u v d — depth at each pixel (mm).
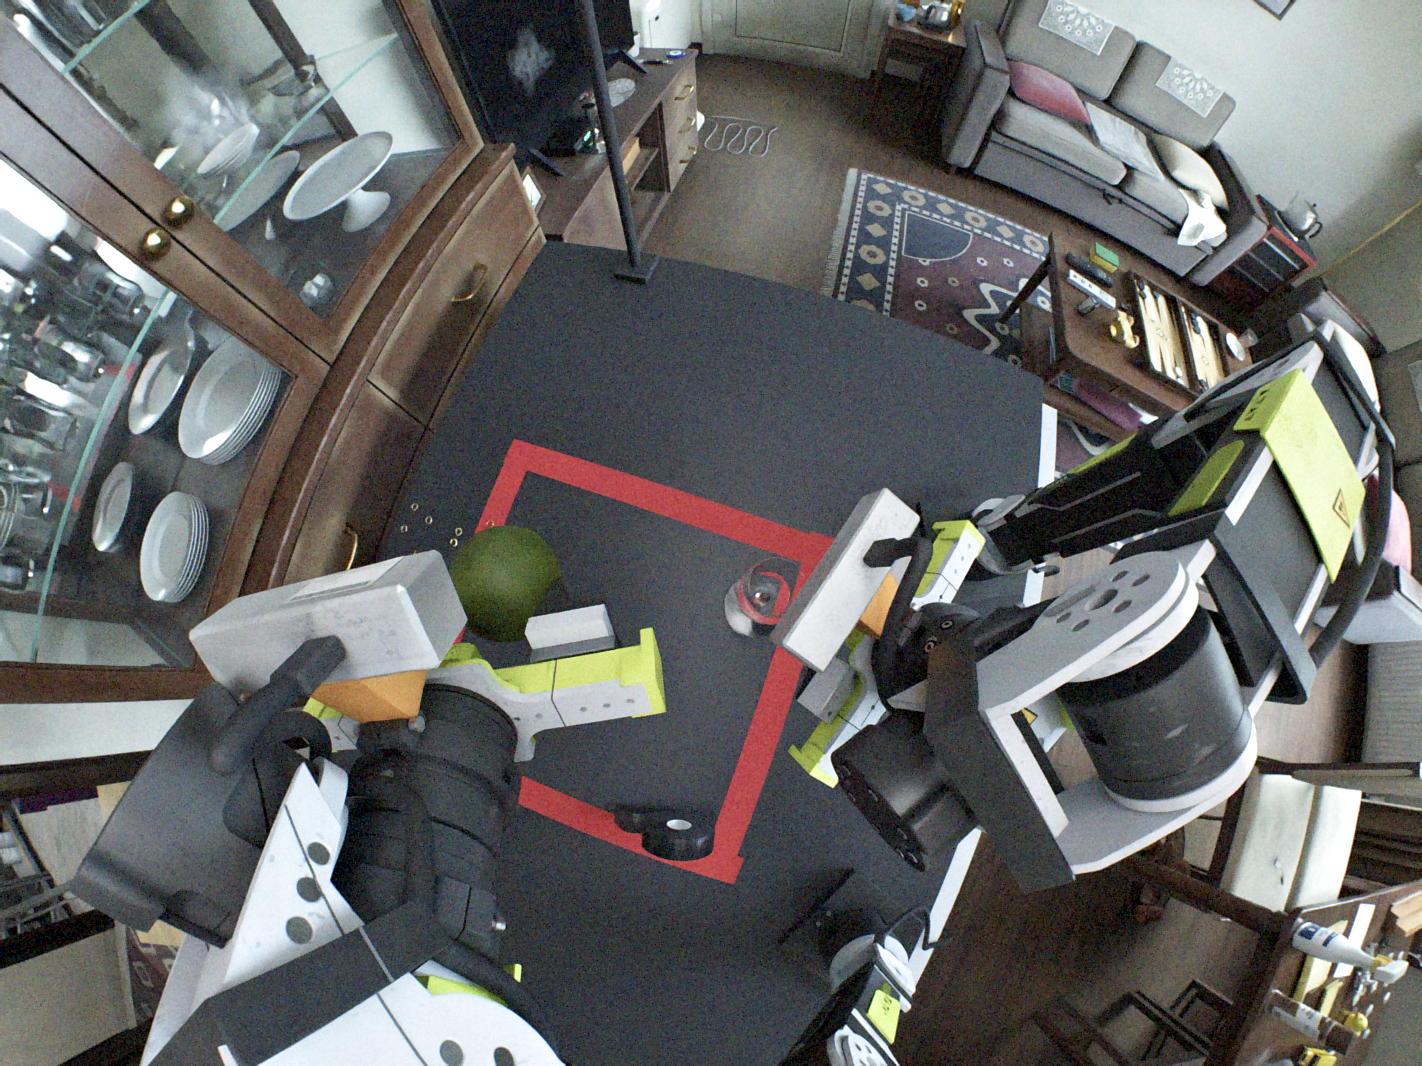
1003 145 1394
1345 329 941
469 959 81
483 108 749
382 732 125
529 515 589
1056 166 1350
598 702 176
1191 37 813
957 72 1403
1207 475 116
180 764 59
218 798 64
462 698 158
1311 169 895
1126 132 1207
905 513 202
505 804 147
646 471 596
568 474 598
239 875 61
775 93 1848
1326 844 598
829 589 195
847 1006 231
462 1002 70
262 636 94
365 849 99
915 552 157
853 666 251
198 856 55
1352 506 90
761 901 482
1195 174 1077
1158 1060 583
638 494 589
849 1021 196
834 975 382
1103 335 969
